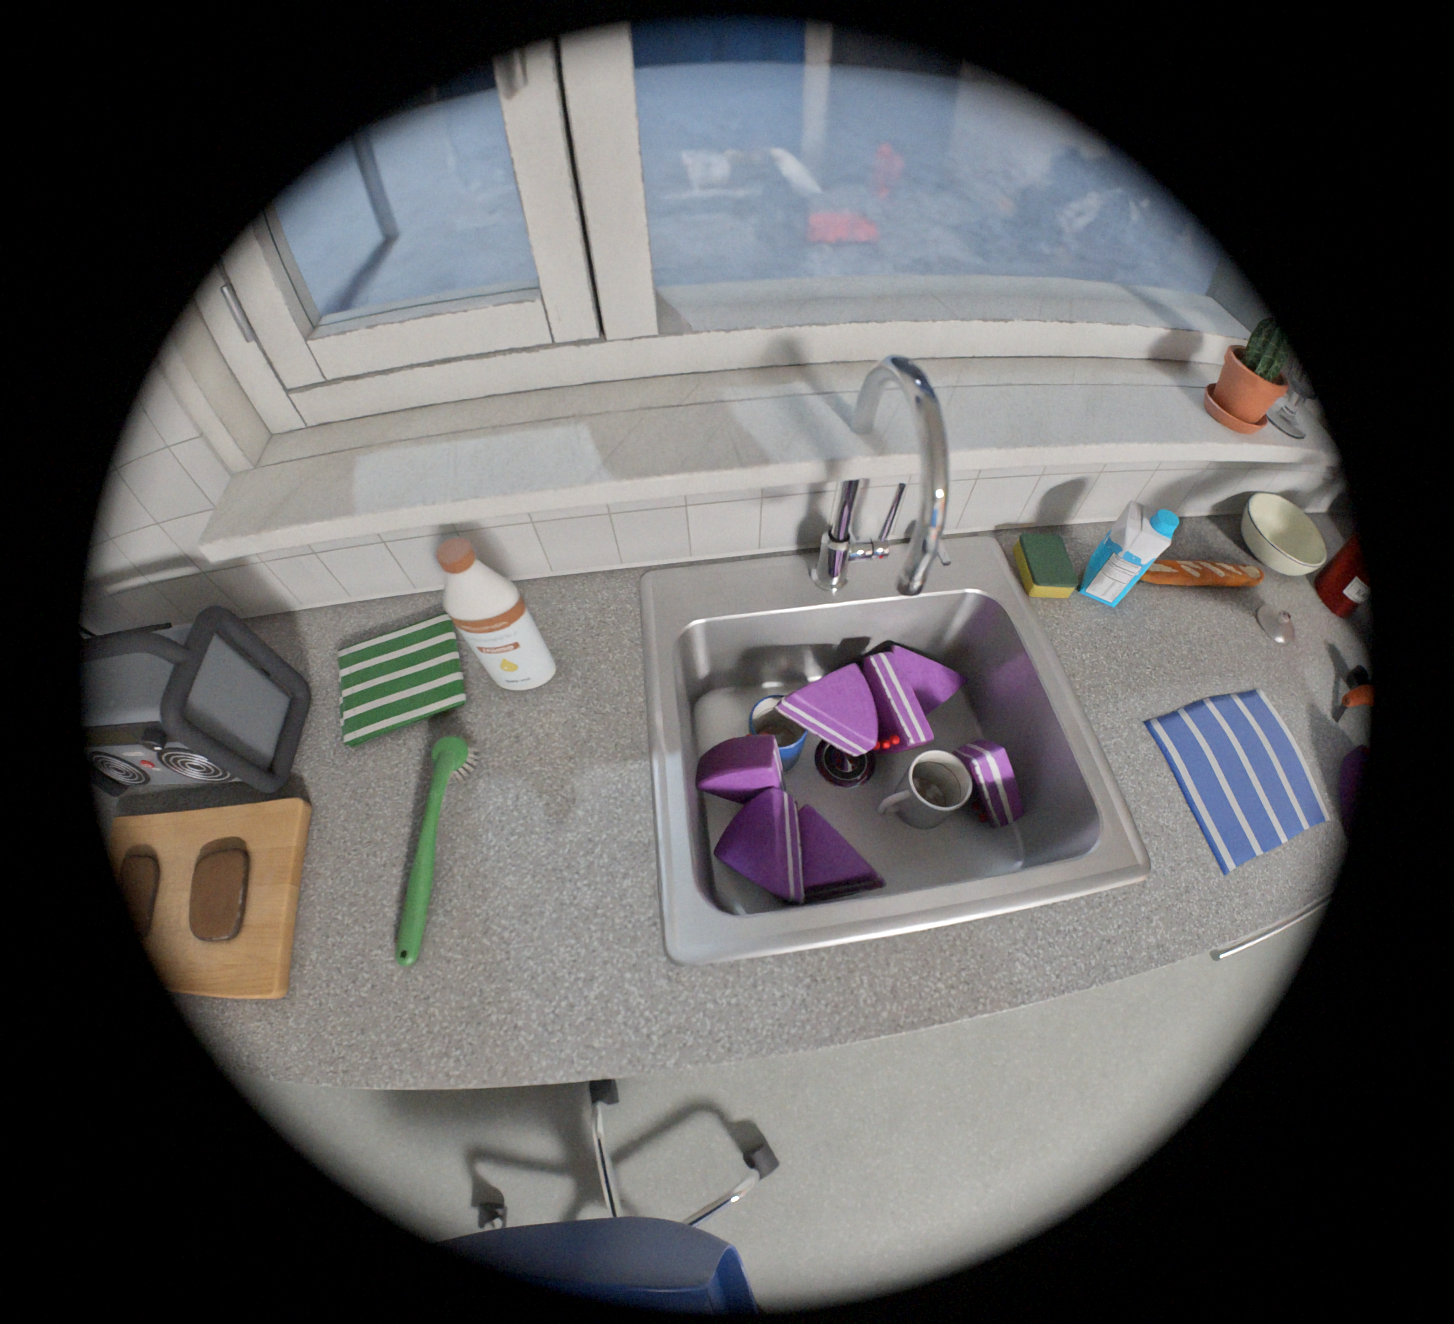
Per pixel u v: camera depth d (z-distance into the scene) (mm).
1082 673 701
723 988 522
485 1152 1109
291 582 733
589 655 726
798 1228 1031
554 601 775
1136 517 665
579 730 669
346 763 648
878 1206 1049
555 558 774
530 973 529
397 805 621
